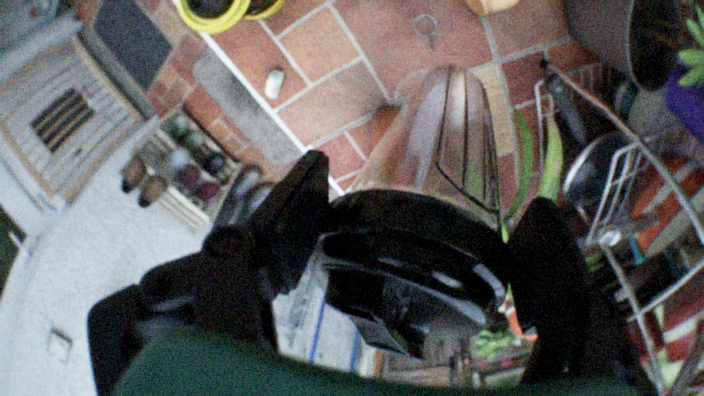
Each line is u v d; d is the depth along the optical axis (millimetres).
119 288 665
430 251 69
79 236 552
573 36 280
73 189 574
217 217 1213
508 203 634
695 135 97
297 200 61
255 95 431
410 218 72
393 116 412
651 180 189
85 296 500
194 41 803
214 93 1003
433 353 1921
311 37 352
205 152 1194
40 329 236
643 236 203
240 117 1112
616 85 275
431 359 1892
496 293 76
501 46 338
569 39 295
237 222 1330
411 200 76
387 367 2016
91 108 689
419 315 84
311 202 73
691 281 93
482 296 68
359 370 1769
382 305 69
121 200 793
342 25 339
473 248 68
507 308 659
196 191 1098
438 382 1695
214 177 1333
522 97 405
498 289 74
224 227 52
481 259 68
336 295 82
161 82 924
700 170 103
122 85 877
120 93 859
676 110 124
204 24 204
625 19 126
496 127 463
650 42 136
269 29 338
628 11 114
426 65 384
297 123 479
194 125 1062
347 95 434
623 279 267
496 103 423
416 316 86
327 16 326
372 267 71
